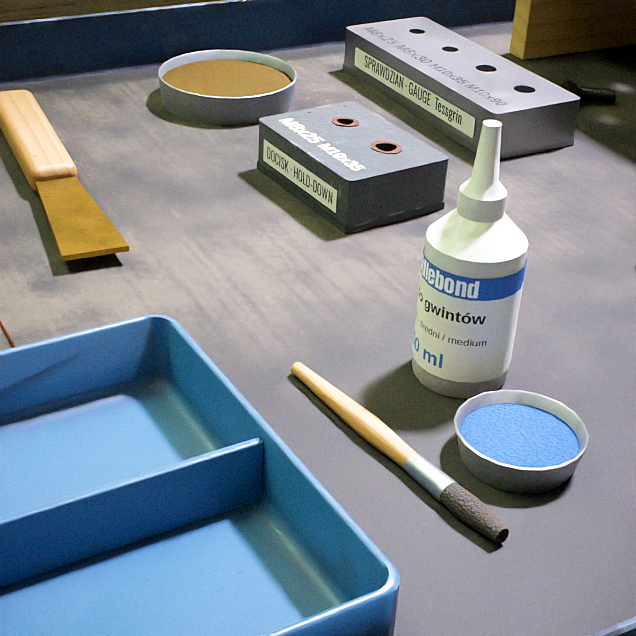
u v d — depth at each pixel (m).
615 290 0.493
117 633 0.316
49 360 0.389
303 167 0.540
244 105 0.620
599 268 0.509
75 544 0.334
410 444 0.397
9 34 0.649
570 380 0.434
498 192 0.391
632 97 0.689
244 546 0.347
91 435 0.389
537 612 0.334
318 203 0.538
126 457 0.380
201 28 0.700
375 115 0.577
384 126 0.566
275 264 0.499
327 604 0.328
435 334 0.411
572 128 0.617
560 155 0.611
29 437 0.386
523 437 0.390
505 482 0.376
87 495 0.328
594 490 0.381
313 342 0.448
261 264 0.498
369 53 0.676
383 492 0.375
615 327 0.468
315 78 0.692
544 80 0.631
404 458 0.381
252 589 0.332
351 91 0.676
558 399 0.423
